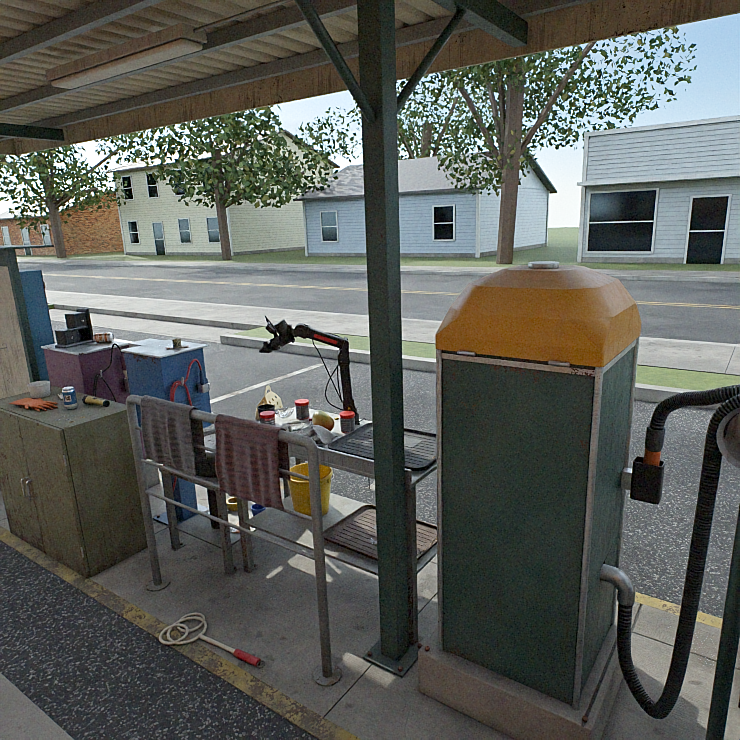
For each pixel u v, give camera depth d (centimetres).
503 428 185.8
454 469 200.5
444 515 207.7
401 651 243.6
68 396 316.2
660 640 250.9
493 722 209.4
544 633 195.0
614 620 233.0
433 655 220.4
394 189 197.4
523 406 180.0
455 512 204.6
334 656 248.3
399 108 198.7
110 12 245.6
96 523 309.7
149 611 281.7
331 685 232.7
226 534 302.9
